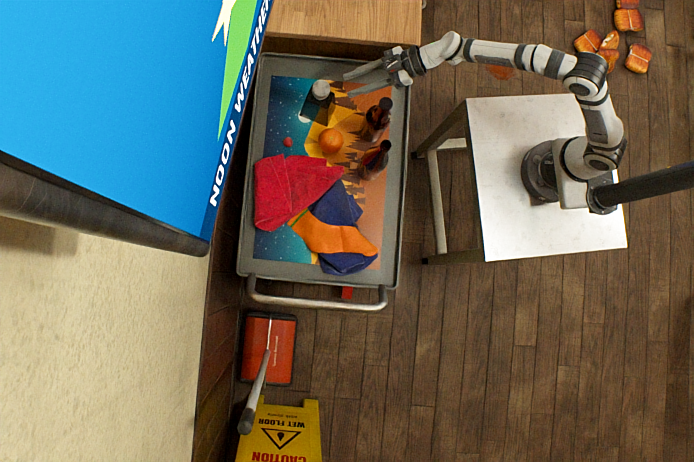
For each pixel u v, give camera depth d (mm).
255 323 2015
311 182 1316
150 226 209
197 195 280
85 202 140
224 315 1580
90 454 503
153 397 760
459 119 1562
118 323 576
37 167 108
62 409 431
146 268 678
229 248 1572
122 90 145
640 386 2045
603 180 1262
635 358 2060
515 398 2043
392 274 1329
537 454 2013
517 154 1467
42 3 94
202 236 323
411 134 2182
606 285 2100
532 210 1446
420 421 2035
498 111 1483
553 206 1447
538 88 2208
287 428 1804
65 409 437
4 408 332
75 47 111
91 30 117
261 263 1333
